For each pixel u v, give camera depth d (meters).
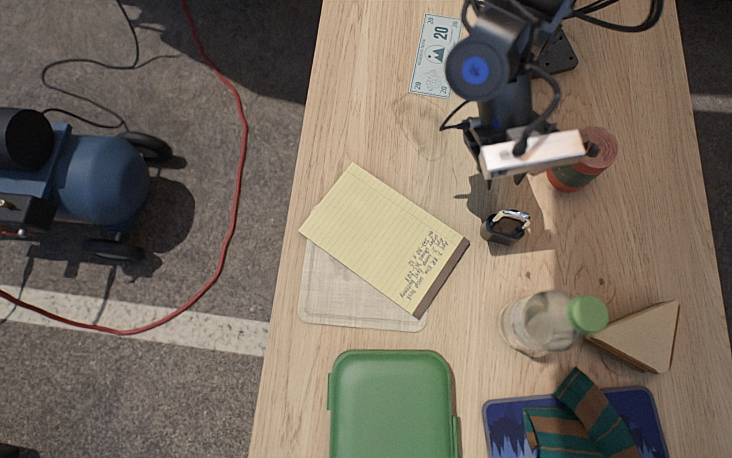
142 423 1.319
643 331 0.537
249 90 1.692
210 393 1.344
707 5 1.811
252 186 1.564
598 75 0.705
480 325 0.581
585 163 0.555
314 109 0.688
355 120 0.681
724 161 1.584
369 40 0.730
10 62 1.741
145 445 1.299
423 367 0.495
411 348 0.572
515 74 0.433
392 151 0.664
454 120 0.680
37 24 1.800
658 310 0.544
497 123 0.465
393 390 0.488
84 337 1.400
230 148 1.613
